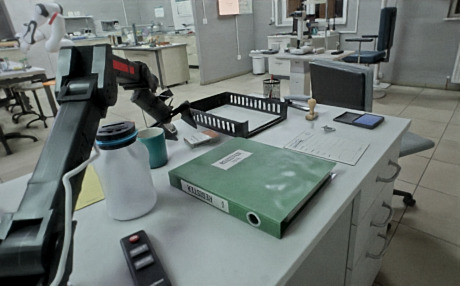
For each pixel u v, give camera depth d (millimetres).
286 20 5319
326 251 890
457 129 2628
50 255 333
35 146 2901
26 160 2597
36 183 375
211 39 4999
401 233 1460
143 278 416
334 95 1382
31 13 6229
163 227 543
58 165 390
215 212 576
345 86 1284
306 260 967
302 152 797
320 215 546
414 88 4044
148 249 466
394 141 835
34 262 321
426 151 2266
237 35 5446
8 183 742
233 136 930
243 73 5813
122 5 8037
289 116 1089
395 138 846
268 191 569
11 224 340
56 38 2543
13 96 4686
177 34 6894
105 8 7713
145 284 406
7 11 5980
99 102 480
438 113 3047
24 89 3229
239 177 627
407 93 3831
